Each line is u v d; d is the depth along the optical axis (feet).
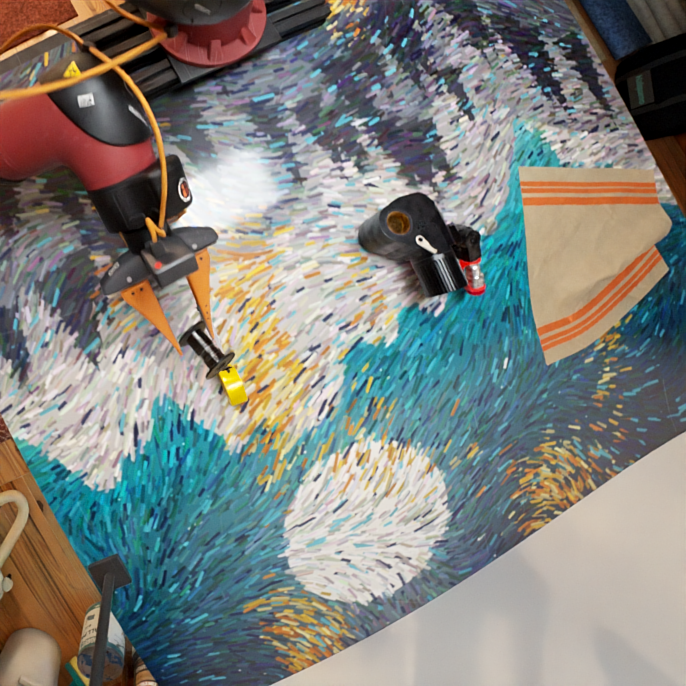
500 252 1.984
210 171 2.029
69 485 1.928
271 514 1.906
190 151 2.038
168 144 2.041
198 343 1.512
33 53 2.095
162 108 2.055
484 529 1.877
